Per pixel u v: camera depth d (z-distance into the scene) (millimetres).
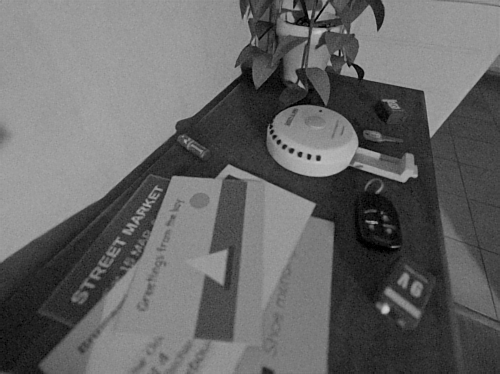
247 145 298
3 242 177
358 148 282
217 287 177
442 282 186
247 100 376
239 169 264
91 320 161
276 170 269
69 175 205
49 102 173
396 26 849
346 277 188
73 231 228
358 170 272
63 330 160
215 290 175
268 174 264
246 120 337
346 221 224
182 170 266
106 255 195
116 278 183
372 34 893
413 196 246
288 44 330
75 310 167
